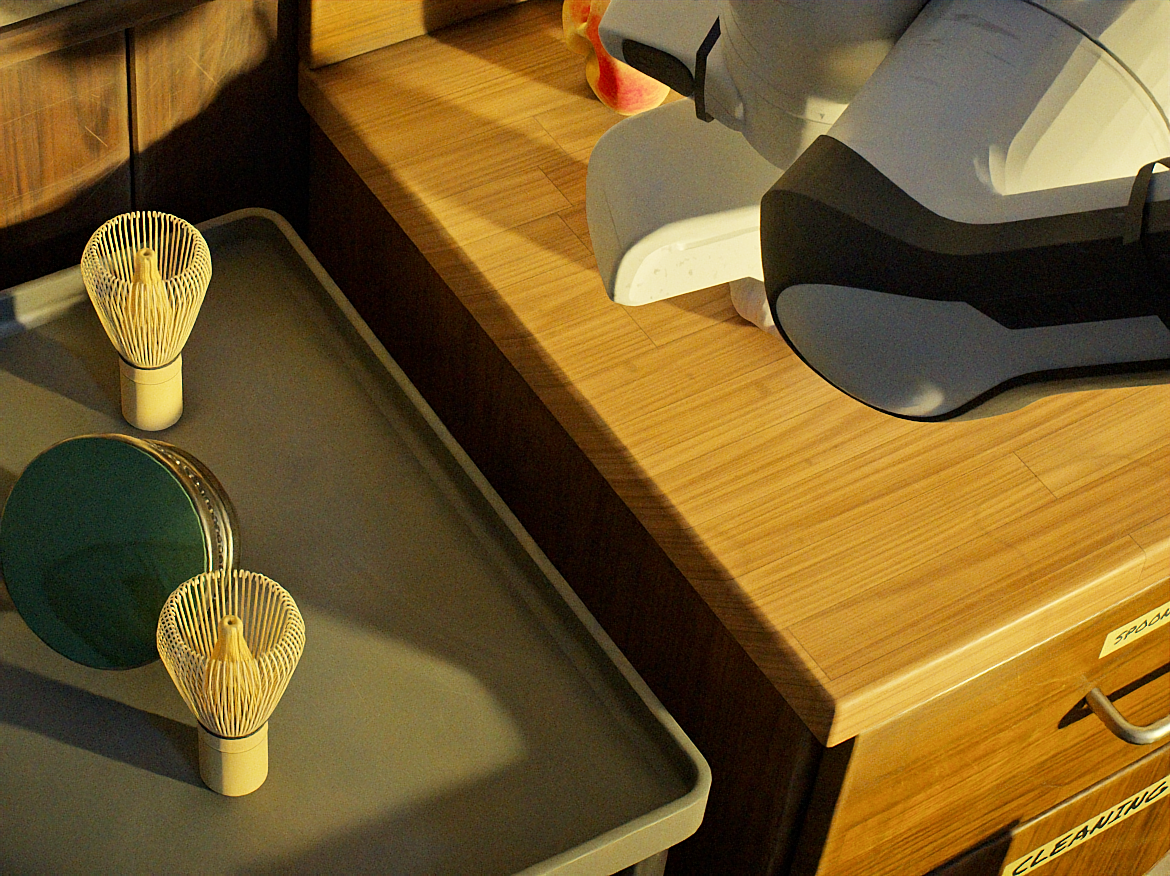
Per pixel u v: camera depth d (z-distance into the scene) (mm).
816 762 1121
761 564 1105
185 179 1361
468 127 1305
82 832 1062
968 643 1077
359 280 1380
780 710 1109
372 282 1365
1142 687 1215
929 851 1203
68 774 1084
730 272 1026
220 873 1051
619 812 1082
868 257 765
